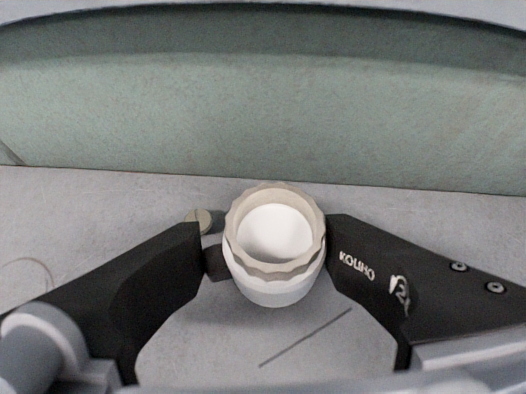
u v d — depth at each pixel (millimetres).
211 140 166
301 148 165
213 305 153
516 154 149
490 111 127
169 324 148
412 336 53
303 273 112
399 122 141
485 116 130
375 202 182
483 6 72
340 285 111
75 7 83
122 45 117
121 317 76
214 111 146
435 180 179
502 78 111
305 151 167
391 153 161
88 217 182
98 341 56
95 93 141
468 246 165
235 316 150
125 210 184
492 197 182
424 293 66
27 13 84
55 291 74
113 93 141
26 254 169
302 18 102
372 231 105
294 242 121
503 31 94
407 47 107
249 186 191
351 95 130
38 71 130
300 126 150
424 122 139
